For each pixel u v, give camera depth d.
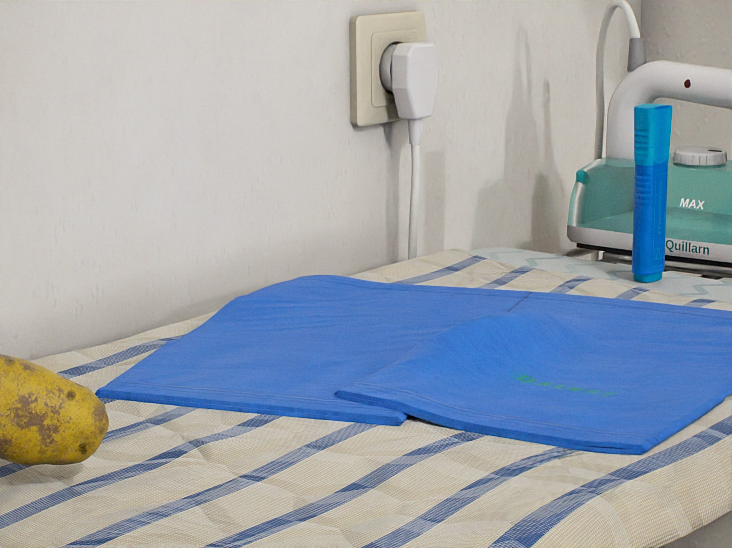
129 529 0.689
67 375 0.914
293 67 1.144
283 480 0.746
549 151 1.407
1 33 0.949
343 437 0.805
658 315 1.018
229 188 1.112
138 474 0.755
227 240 1.118
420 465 0.764
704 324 0.996
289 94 1.145
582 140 1.445
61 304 1.012
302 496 0.725
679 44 1.471
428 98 1.205
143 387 0.875
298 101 1.153
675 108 1.485
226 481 0.745
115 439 0.805
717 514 0.754
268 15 1.118
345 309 1.038
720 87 1.195
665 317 1.013
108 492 0.732
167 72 1.054
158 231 1.067
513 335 0.907
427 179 1.280
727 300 1.079
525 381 0.879
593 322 1.001
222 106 1.096
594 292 1.100
